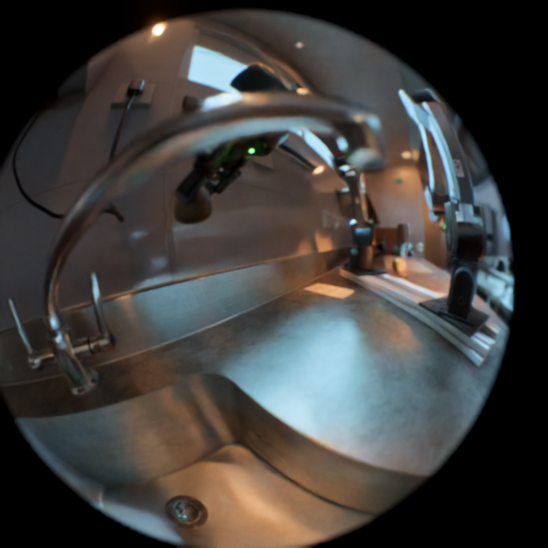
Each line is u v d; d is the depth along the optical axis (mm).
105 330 142
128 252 206
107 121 113
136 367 175
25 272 75
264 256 406
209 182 188
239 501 88
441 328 111
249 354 206
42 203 82
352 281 483
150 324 223
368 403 90
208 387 181
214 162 124
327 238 686
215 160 122
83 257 156
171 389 154
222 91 240
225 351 217
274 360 187
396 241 1964
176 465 147
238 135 53
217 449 210
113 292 195
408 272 485
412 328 162
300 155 450
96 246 169
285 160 435
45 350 75
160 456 131
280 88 105
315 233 593
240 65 261
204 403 184
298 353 193
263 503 81
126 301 196
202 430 186
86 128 89
